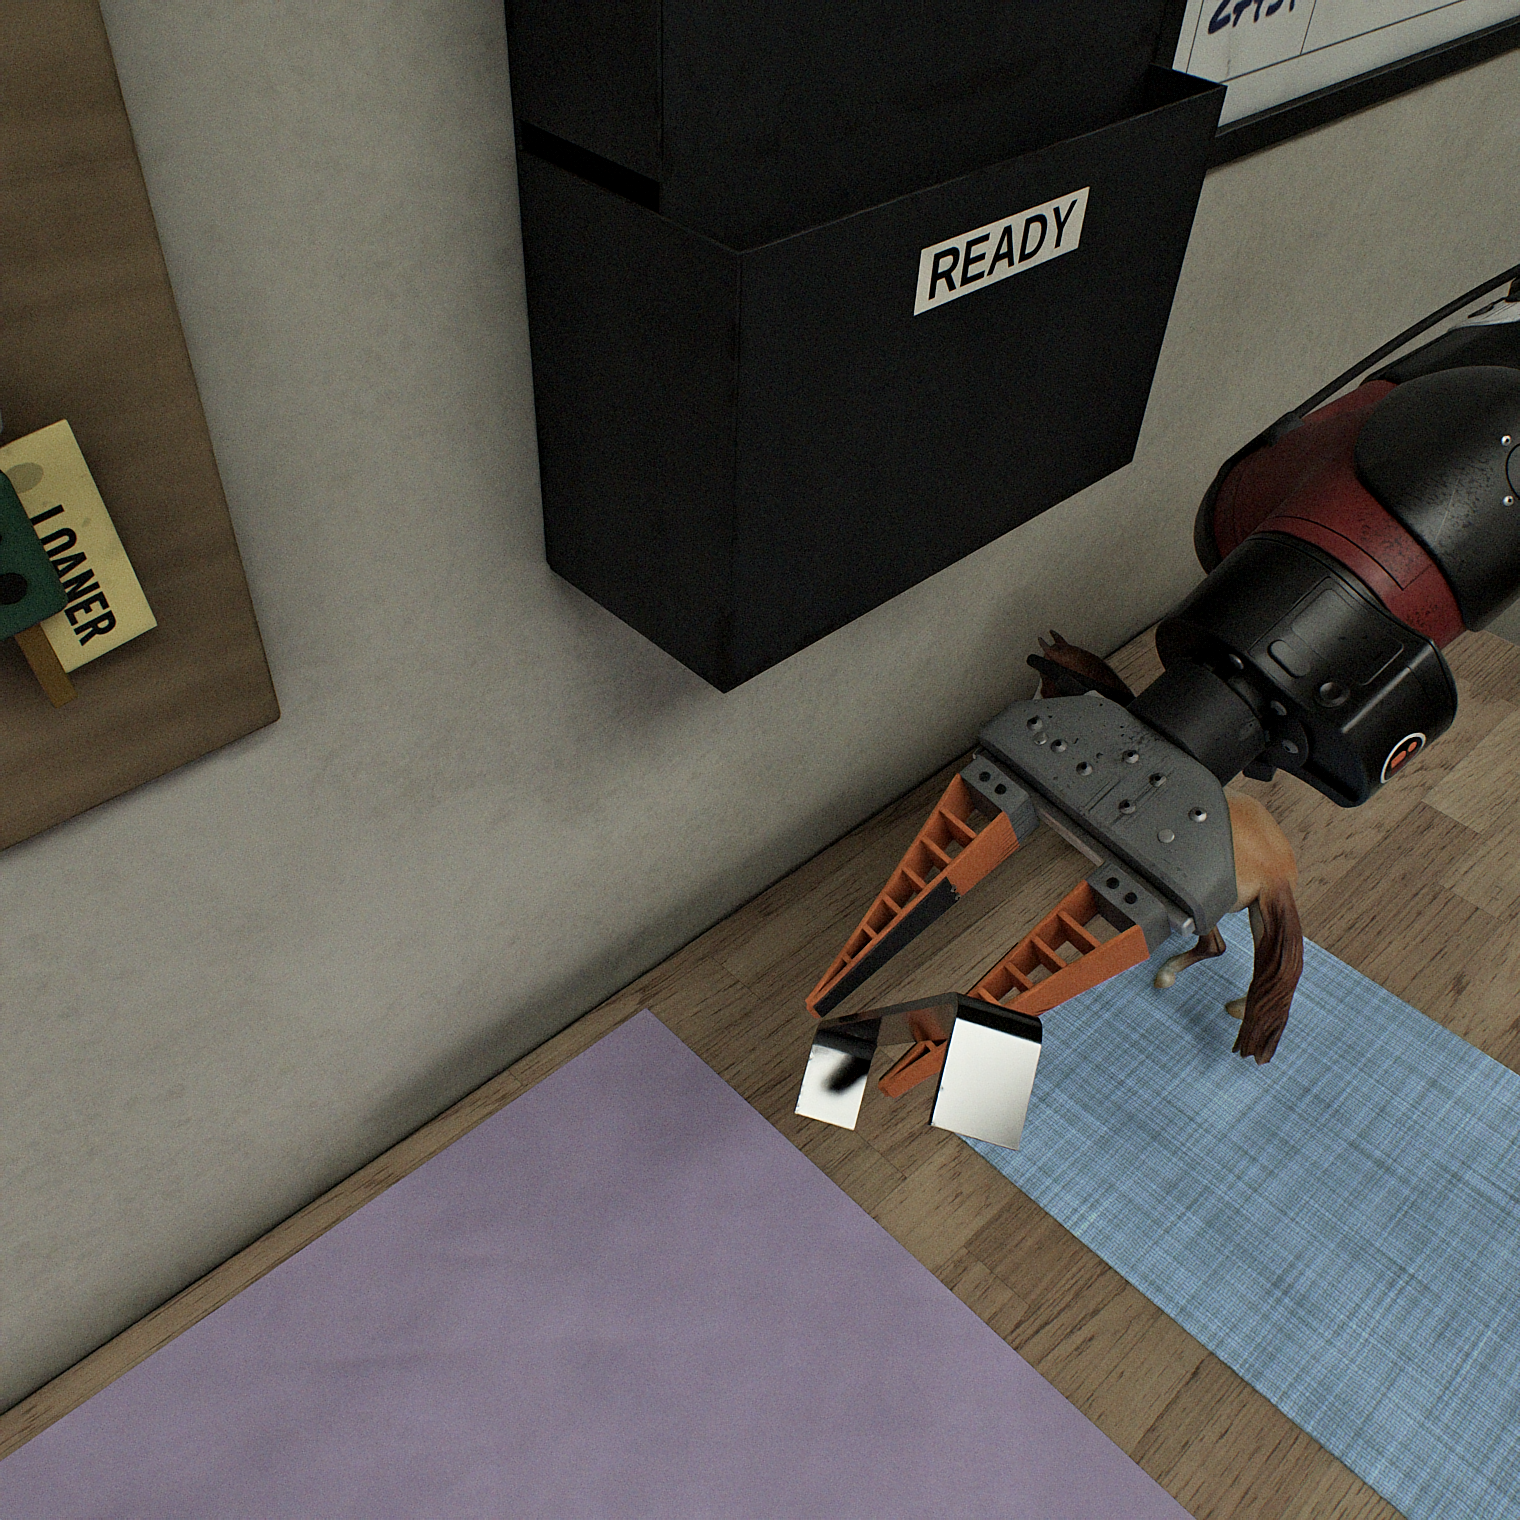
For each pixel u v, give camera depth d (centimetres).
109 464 38.4
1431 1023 76.4
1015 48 47.6
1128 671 98.6
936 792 88.5
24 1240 54.4
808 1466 58.0
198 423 39.6
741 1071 72.4
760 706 71.6
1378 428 54.3
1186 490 95.2
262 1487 56.5
